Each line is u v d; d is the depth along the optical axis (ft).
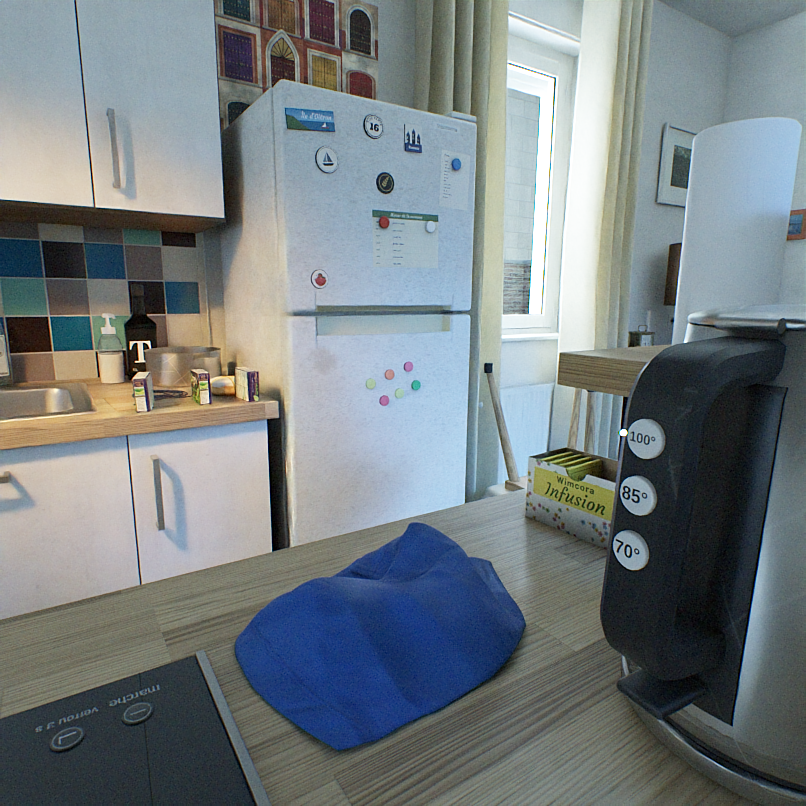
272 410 4.161
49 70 3.791
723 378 0.733
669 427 0.725
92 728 1.000
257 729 1.018
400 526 1.922
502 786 0.904
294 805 0.867
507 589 1.514
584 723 1.040
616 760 0.957
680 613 0.915
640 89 7.618
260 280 4.541
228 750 0.955
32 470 3.436
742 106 9.798
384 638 1.160
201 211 4.471
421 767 0.939
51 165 3.886
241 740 0.975
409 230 4.545
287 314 4.318
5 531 3.412
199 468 4.000
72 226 4.951
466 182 4.774
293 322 4.134
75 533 3.628
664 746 0.988
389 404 4.730
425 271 4.700
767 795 0.847
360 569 1.568
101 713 1.036
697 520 0.902
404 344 4.710
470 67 5.996
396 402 4.766
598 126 7.406
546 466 1.916
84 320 5.125
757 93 9.577
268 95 3.994
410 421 4.882
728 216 1.941
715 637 0.853
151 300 5.406
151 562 3.927
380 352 4.593
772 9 8.853
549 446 8.444
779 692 0.824
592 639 1.296
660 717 0.821
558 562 1.671
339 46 5.946
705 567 0.888
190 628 1.324
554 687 1.135
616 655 1.238
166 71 4.171
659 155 9.282
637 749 0.981
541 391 8.233
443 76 5.932
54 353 5.042
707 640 0.843
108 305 5.211
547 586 1.532
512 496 2.222
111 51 3.964
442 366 4.973
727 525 0.858
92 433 3.525
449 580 1.301
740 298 1.966
